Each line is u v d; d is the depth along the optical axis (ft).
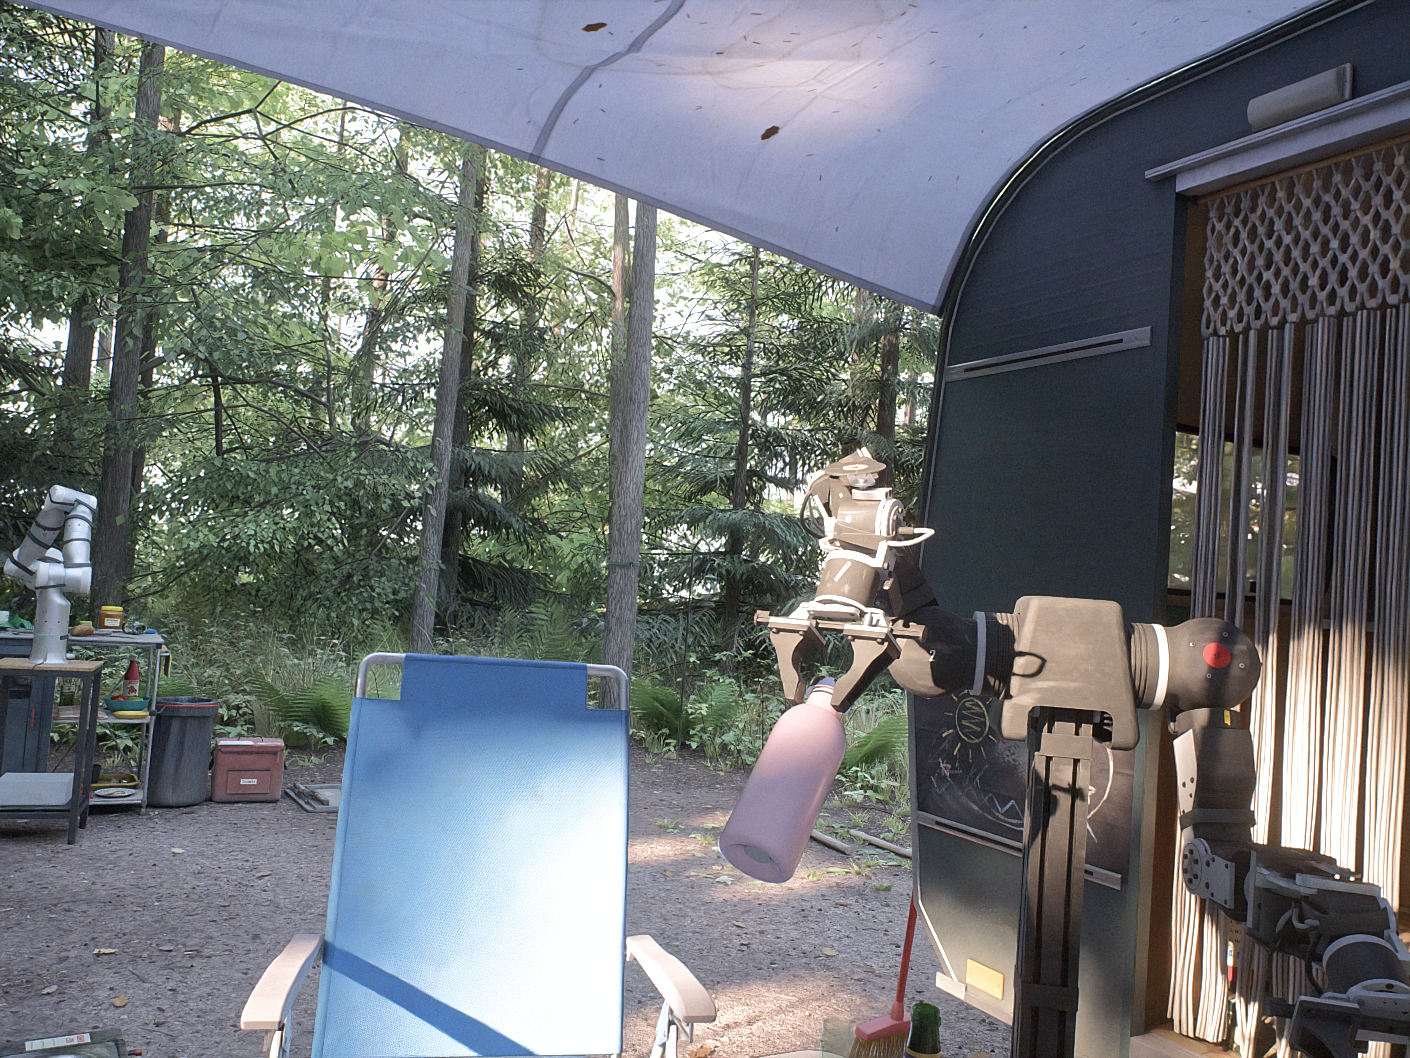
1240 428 7.394
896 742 24.792
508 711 7.045
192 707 17.920
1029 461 8.595
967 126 8.057
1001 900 8.452
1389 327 6.575
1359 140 6.612
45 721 16.568
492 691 7.069
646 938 6.663
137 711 17.386
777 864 3.062
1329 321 6.872
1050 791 4.171
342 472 25.737
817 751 3.237
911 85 7.274
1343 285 10.881
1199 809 3.935
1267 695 6.980
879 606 3.752
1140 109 7.961
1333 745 6.691
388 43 6.454
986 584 8.882
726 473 34.707
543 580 41.926
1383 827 6.297
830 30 6.351
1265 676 7.143
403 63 6.606
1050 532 8.348
